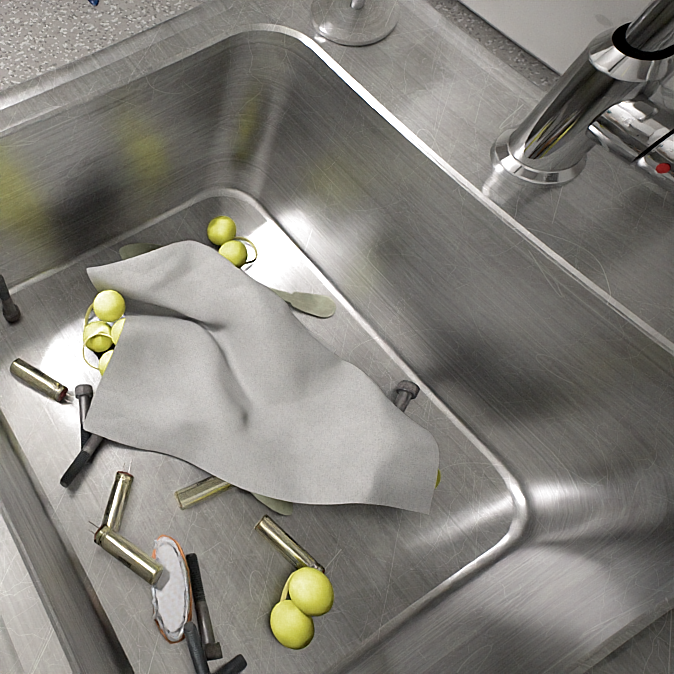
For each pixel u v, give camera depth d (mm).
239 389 520
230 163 605
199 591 450
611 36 355
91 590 459
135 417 503
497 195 412
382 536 480
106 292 519
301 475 483
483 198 413
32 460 503
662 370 373
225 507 487
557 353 419
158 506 487
